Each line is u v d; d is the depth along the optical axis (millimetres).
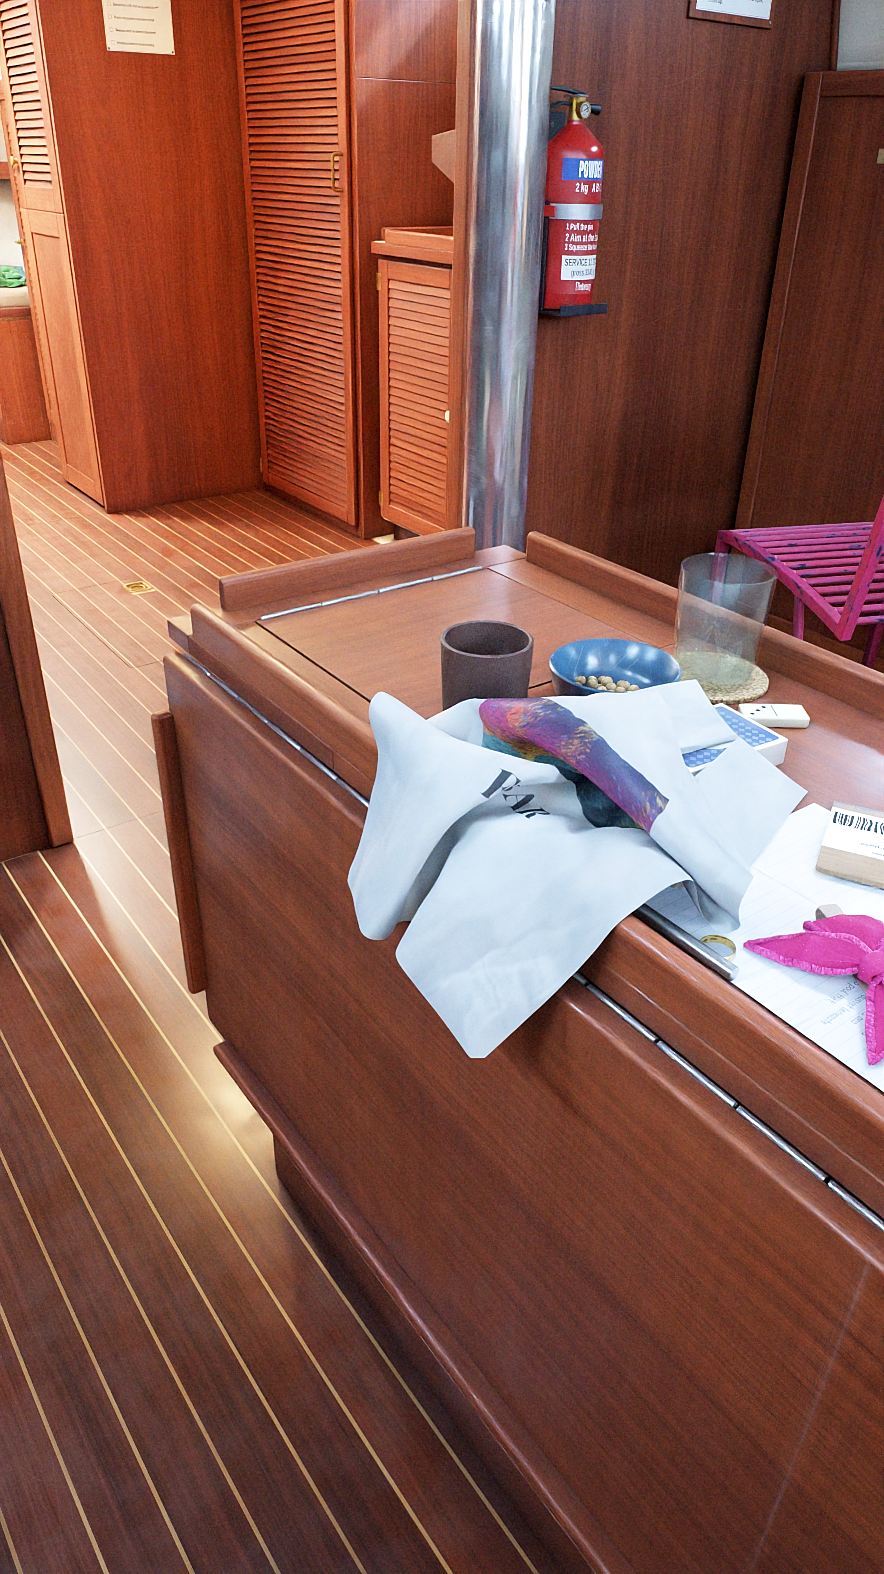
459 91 1777
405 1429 1054
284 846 802
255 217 3400
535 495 2243
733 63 2061
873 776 717
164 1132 1369
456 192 1857
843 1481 474
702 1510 584
